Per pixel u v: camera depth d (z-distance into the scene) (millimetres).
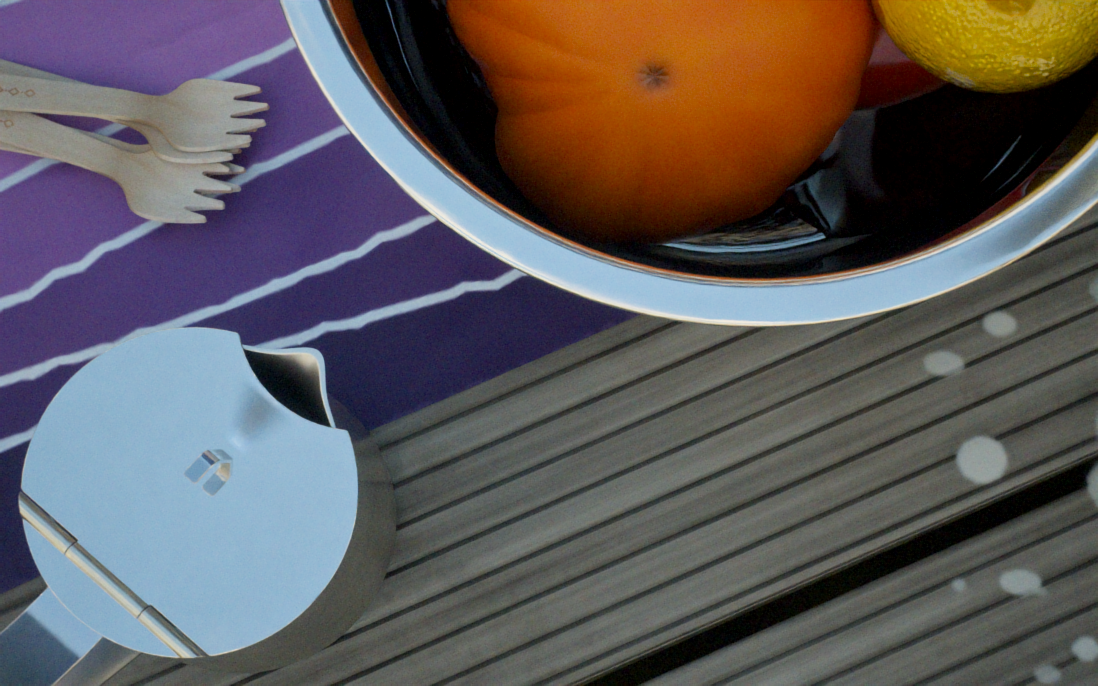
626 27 542
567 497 627
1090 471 819
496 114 631
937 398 632
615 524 625
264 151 646
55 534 525
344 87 518
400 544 624
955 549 623
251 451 530
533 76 554
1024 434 630
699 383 633
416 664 617
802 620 619
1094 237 641
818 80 553
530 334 635
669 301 507
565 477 628
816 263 610
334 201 644
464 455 629
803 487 627
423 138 543
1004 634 618
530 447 630
